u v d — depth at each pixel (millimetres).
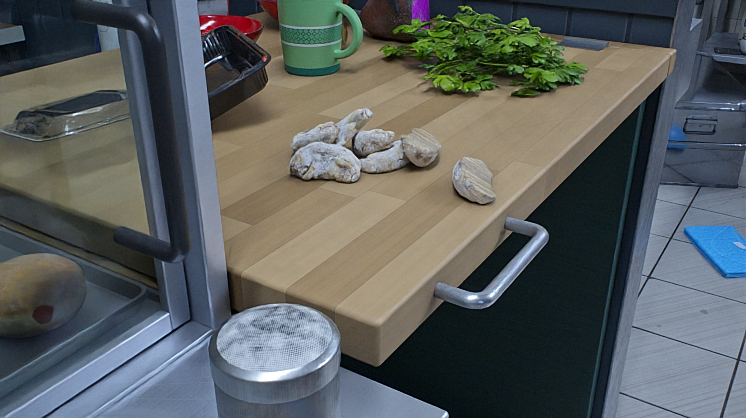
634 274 1362
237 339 381
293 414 373
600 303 1328
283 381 362
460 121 823
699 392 1788
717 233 2484
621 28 1167
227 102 775
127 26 373
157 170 469
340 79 976
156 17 433
